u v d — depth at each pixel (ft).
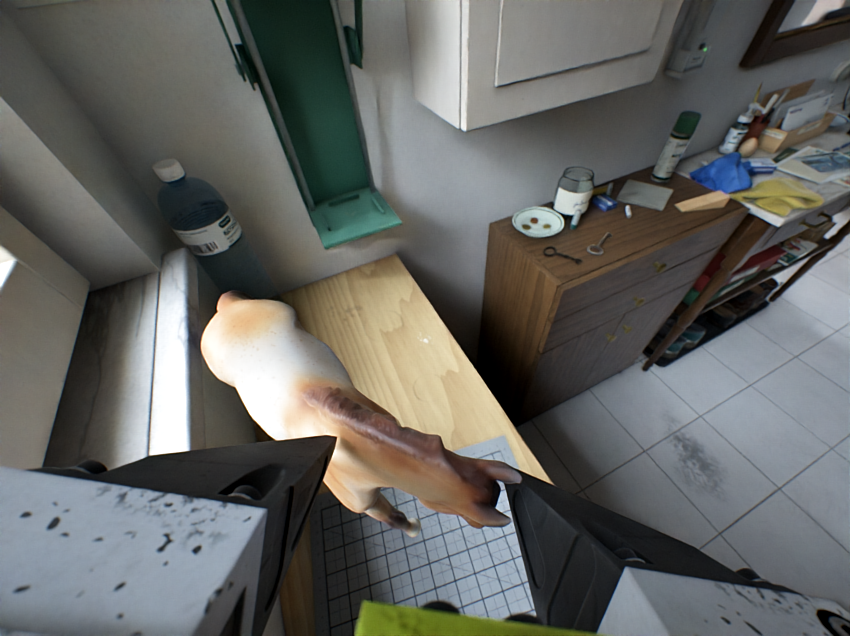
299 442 0.336
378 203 1.982
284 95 1.659
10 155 1.059
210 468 0.229
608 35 1.549
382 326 2.188
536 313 2.714
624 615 0.188
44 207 1.179
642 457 4.125
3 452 0.783
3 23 1.126
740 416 4.374
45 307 1.060
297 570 1.382
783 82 3.380
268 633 1.174
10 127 1.020
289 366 0.510
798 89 3.472
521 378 3.450
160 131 1.557
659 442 4.229
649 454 4.142
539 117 2.403
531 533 0.317
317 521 1.484
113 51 1.332
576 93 1.697
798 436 4.174
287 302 2.381
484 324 3.799
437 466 0.327
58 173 1.136
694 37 2.377
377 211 1.981
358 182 2.128
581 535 0.244
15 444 0.815
